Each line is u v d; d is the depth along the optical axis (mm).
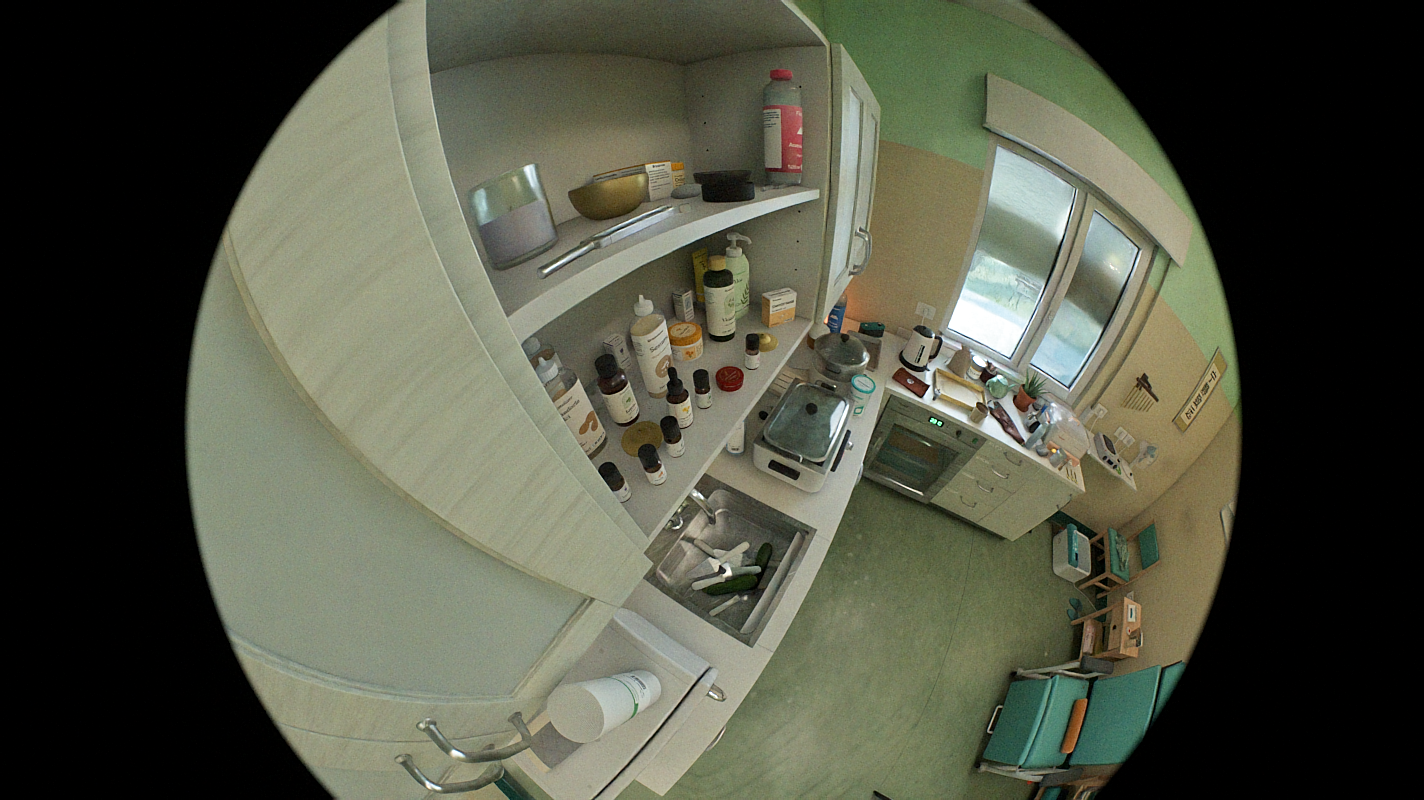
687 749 510
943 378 1342
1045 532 1375
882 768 730
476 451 110
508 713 165
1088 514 1113
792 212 473
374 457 65
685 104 369
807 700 1120
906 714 931
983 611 1198
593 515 206
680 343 518
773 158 350
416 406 78
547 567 178
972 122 505
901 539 1649
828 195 426
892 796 564
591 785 248
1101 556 937
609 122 294
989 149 566
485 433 112
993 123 412
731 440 1057
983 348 1316
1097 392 781
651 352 422
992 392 1223
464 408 99
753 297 675
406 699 68
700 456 418
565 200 327
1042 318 922
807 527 935
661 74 285
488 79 114
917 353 1331
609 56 199
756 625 776
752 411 1283
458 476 104
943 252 1109
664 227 207
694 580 1003
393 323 59
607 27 118
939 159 769
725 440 442
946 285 1219
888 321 1607
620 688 274
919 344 1297
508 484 132
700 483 1076
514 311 130
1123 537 660
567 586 204
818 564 853
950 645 1132
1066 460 874
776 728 1033
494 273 207
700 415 467
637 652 443
